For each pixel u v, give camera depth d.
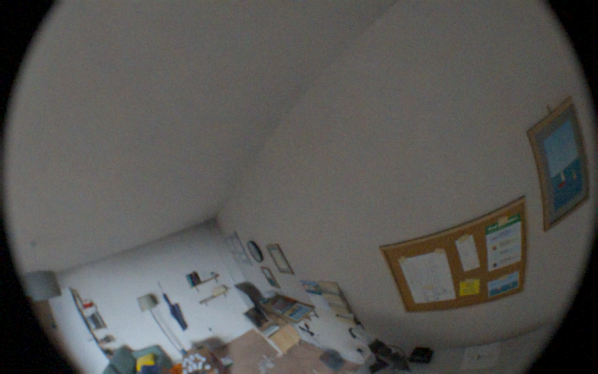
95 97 0.186
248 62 0.439
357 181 0.681
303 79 0.646
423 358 0.372
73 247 0.499
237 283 2.577
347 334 0.981
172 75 0.327
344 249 0.816
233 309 2.396
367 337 0.602
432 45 0.331
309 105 0.759
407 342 0.581
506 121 0.231
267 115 0.789
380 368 0.475
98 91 0.184
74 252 0.554
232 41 0.340
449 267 0.428
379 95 0.525
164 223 1.566
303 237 1.039
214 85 0.455
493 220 0.300
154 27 0.178
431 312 0.484
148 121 0.402
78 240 0.519
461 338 0.324
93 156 0.304
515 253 0.215
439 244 0.459
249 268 2.187
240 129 0.785
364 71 0.533
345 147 0.684
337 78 0.620
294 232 1.095
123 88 0.244
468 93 0.306
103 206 0.547
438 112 0.397
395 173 0.557
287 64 0.524
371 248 0.696
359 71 0.547
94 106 0.200
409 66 0.415
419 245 0.520
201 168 0.933
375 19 0.416
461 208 0.395
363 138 0.617
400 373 0.378
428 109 0.419
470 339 0.278
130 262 1.678
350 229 0.761
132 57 0.199
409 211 0.542
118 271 1.443
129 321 1.104
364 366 0.558
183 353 1.157
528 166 0.189
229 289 2.559
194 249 2.539
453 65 0.309
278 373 1.109
